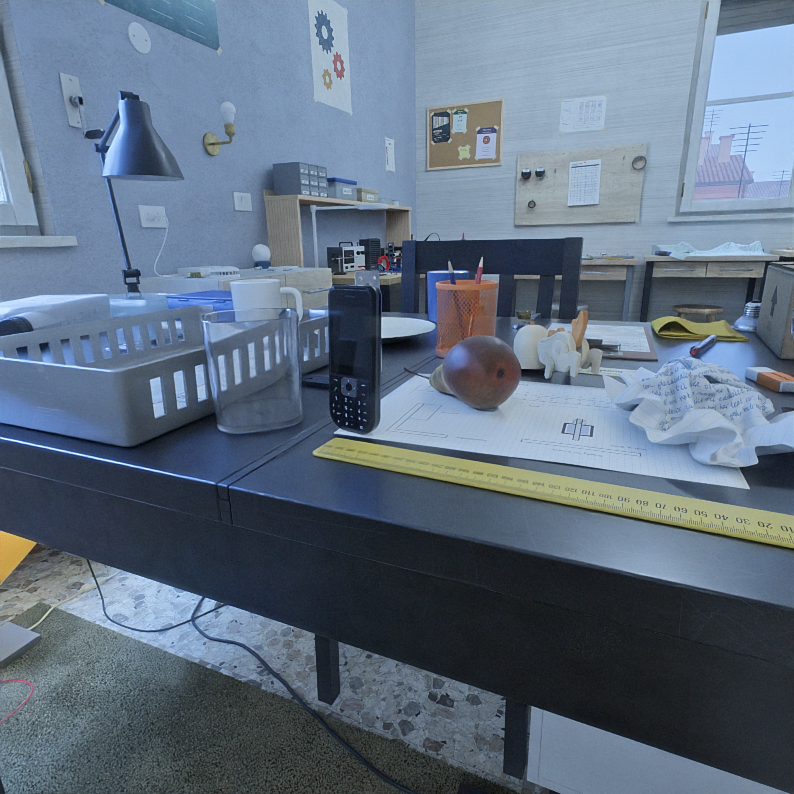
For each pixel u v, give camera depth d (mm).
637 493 318
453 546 285
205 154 2179
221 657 1207
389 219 3720
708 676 252
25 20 1521
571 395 522
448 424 448
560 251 1098
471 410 482
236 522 351
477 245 1179
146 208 1935
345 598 337
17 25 1503
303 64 2724
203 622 1319
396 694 1099
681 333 795
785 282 664
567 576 262
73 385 412
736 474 347
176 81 2014
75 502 433
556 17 3533
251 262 2503
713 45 3271
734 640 237
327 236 3092
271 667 1176
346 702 1083
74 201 1698
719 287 3565
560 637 280
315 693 1106
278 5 2505
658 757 752
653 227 3628
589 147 3656
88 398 409
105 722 1036
